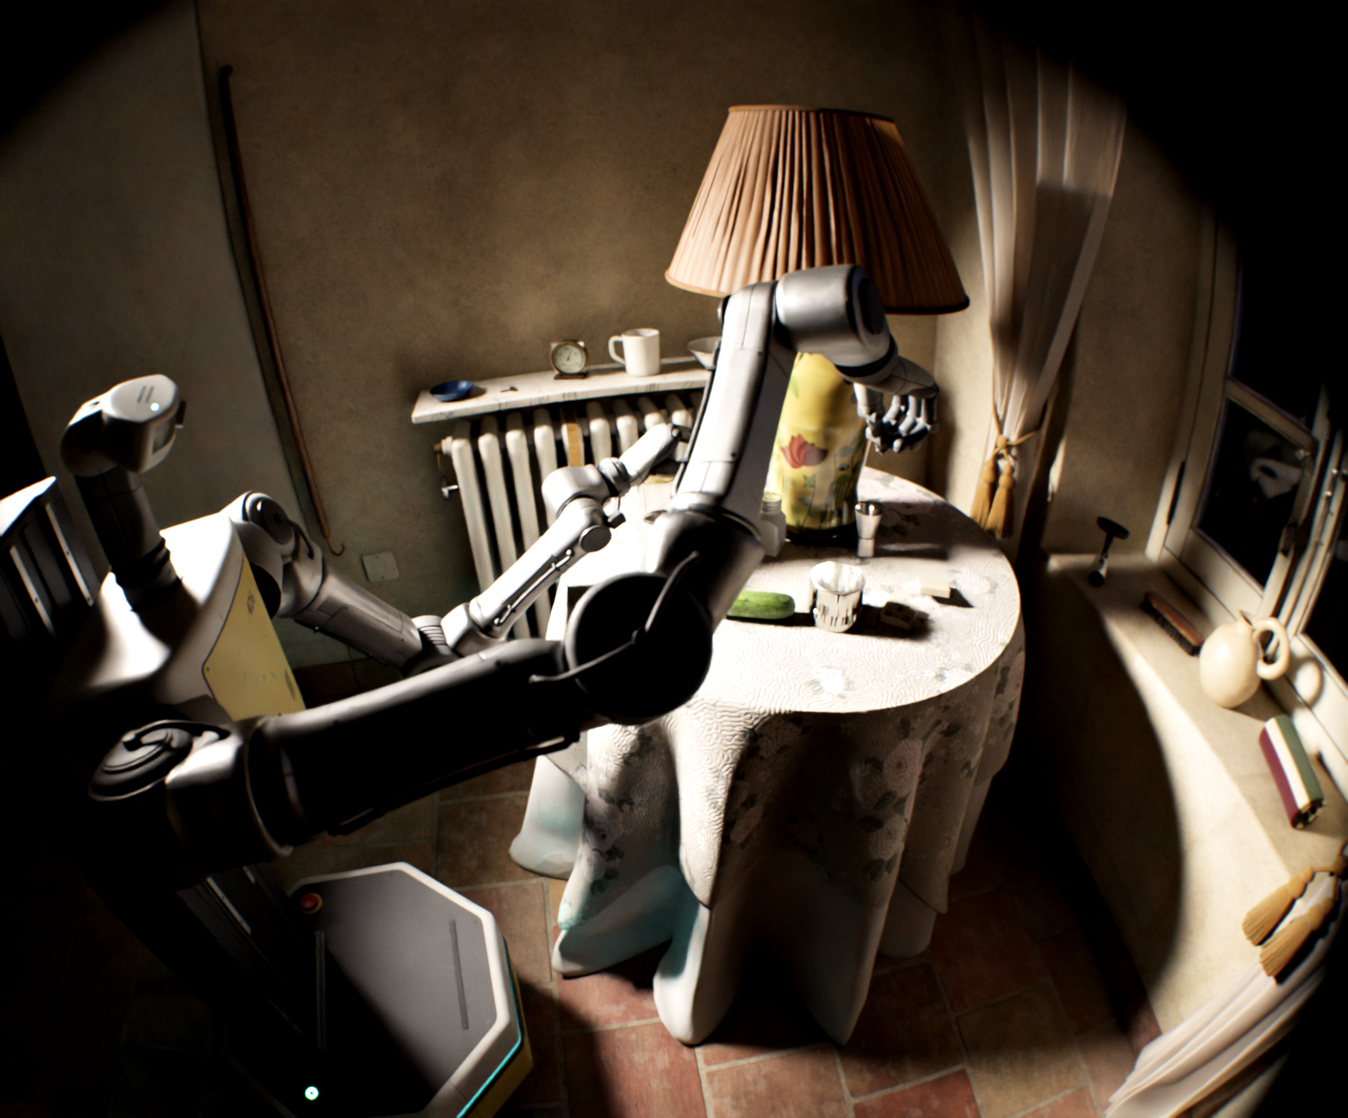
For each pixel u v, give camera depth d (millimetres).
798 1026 1254
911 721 896
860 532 1118
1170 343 981
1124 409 1109
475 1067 1030
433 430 1682
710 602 514
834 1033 1203
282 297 1415
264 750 476
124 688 523
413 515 1823
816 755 959
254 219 1279
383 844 1711
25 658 539
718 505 518
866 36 1056
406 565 1915
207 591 616
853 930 1079
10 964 1429
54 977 1410
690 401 1608
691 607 496
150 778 454
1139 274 912
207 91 1039
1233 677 872
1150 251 870
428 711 494
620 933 1433
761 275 814
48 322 1309
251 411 1584
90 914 1570
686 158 1294
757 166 768
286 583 894
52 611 598
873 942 1078
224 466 1665
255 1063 1029
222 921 851
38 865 1702
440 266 1424
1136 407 1098
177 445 1605
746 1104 1148
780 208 771
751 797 980
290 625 1996
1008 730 1154
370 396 1606
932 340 1591
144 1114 1152
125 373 1453
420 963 1177
